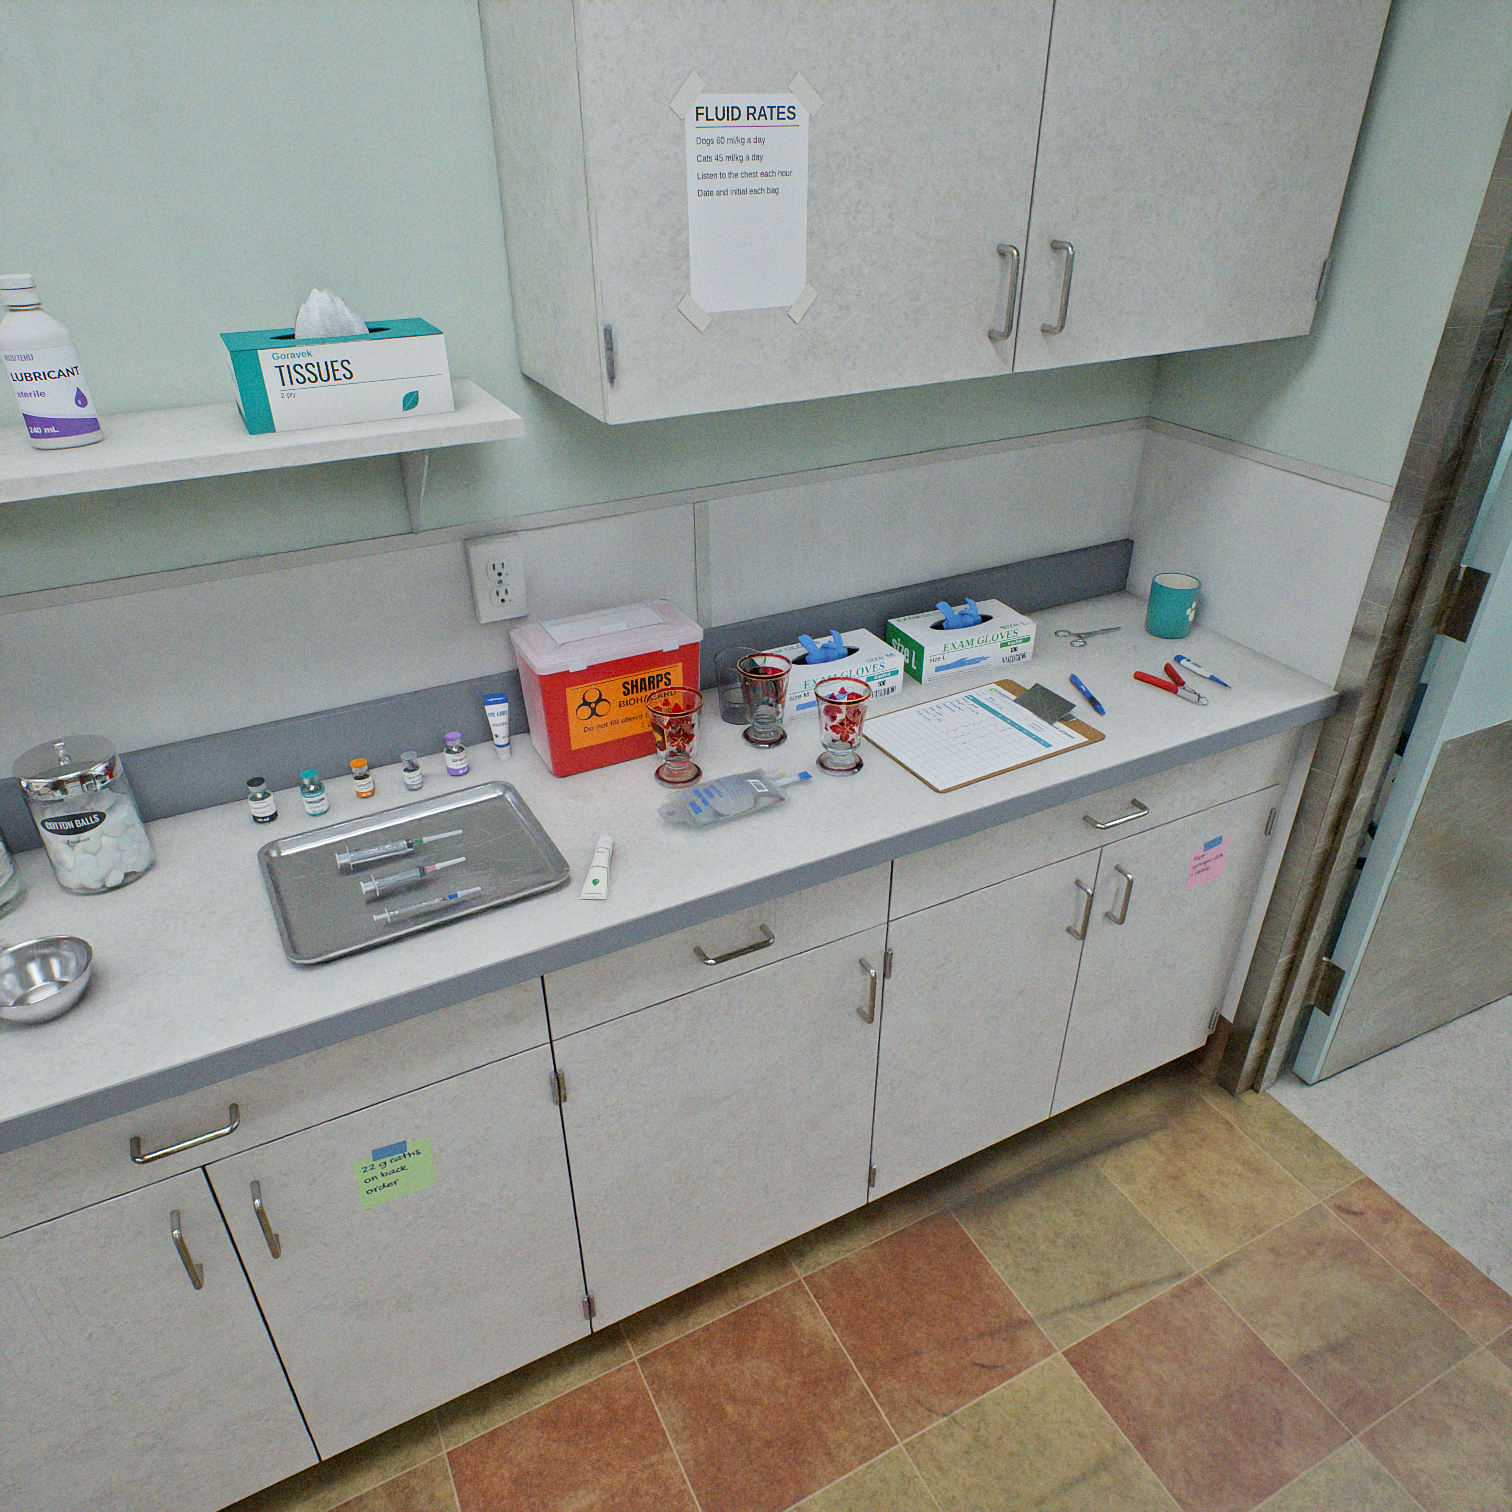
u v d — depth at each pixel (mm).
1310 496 1735
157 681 1406
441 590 1524
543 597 1600
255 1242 1288
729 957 1384
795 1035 1574
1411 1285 1851
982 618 1917
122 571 1329
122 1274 1221
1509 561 1641
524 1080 1368
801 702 1681
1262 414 1776
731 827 1445
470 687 1589
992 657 1833
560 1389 1709
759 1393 1702
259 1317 1346
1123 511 2067
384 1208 1358
